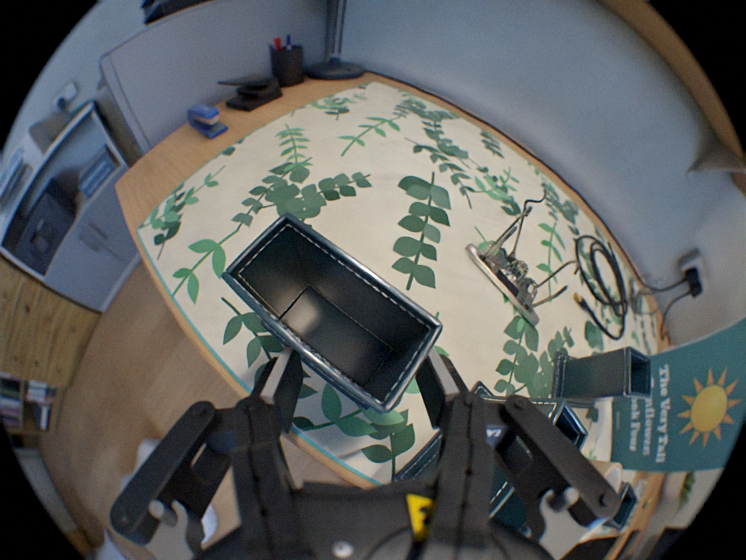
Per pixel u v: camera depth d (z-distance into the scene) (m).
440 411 0.076
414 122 0.343
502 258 0.245
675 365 0.087
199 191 0.229
